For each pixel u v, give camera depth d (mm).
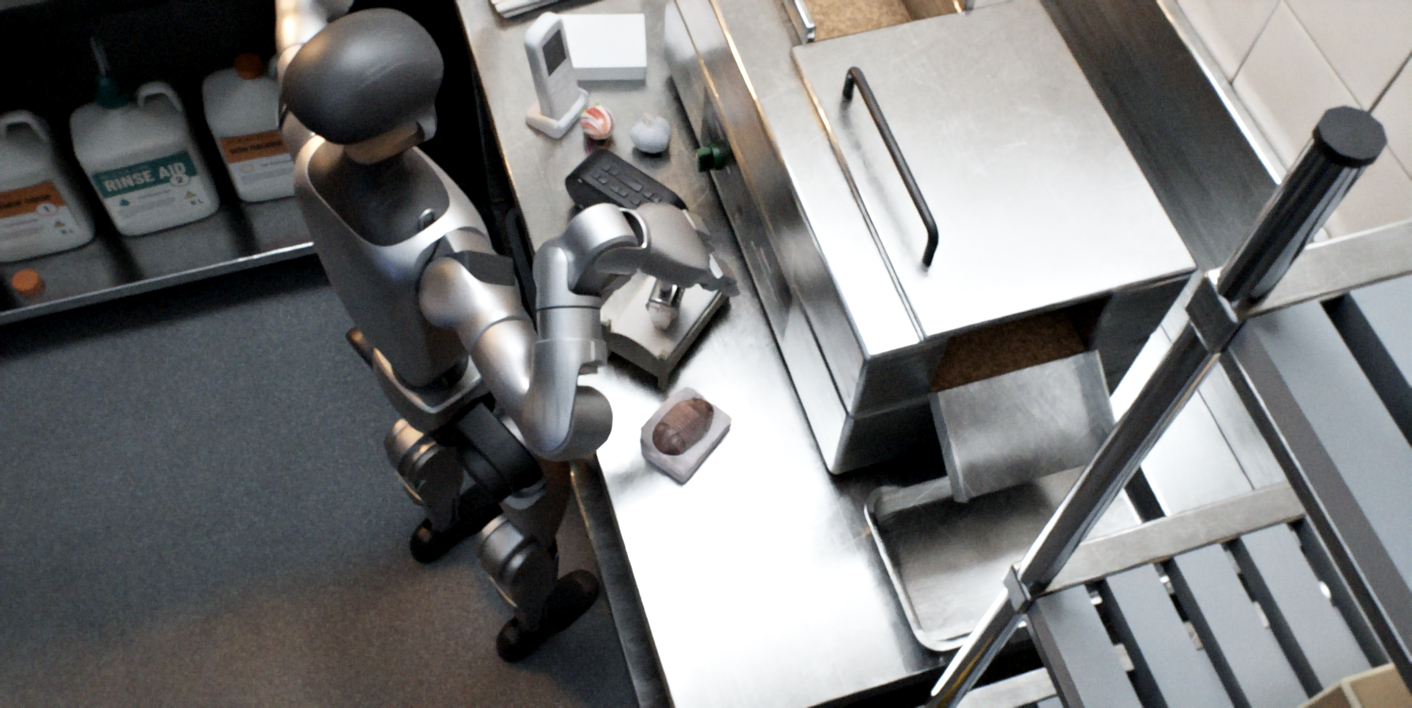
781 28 1417
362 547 2344
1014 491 1457
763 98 1368
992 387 1342
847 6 1575
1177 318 1541
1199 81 1390
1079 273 1264
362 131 1191
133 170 2294
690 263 1270
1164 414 695
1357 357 616
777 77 1383
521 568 1937
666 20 1651
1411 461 568
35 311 2365
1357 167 516
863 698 1372
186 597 2283
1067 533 835
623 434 1472
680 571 1397
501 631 2233
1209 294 615
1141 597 917
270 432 2444
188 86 2616
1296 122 1291
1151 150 1508
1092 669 890
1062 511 828
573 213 1616
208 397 2473
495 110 1688
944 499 1447
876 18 1568
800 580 1399
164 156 2294
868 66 1379
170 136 2273
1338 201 539
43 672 2209
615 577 2160
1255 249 576
